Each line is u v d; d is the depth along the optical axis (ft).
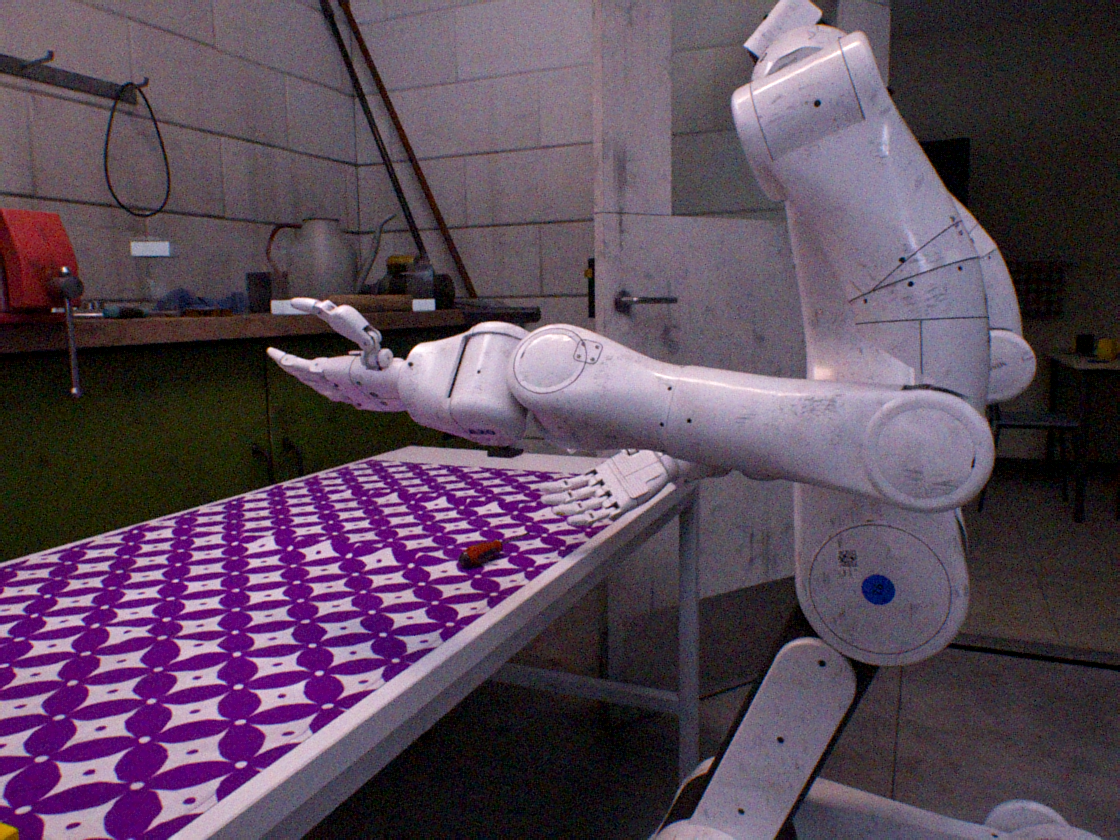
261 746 2.109
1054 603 9.422
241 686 2.445
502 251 9.685
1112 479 15.662
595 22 6.160
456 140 9.755
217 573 3.490
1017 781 5.983
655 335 6.620
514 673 6.279
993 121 16.099
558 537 3.943
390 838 5.457
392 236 10.264
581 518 3.580
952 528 2.496
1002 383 3.277
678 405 2.193
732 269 6.973
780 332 7.331
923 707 7.083
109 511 4.947
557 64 9.156
